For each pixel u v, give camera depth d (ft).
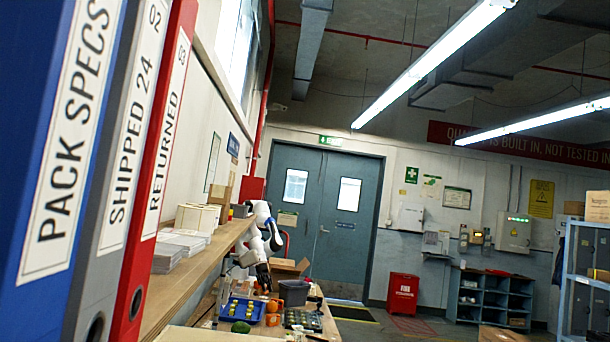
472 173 19.593
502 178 19.688
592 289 17.975
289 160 19.452
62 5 0.507
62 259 0.593
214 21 5.272
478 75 10.328
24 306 0.520
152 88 0.864
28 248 0.508
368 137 19.354
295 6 12.745
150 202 0.963
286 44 16.118
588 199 7.873
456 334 16.291
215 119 6.403
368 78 18.888
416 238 19.091
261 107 12.581
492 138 19.818
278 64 18.798
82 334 0.708
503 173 19.715
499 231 19.092
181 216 3.642
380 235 18.971
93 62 0.596
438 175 19.452
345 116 19.359
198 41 4.231
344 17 13.000
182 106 4.357
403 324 16.611
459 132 19.714
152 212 0.992
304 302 8.046
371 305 18.644
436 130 19.633
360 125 17.724
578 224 7.773
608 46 12.319
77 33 0.544
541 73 15.209
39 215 0.520
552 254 19.536
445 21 12.265
